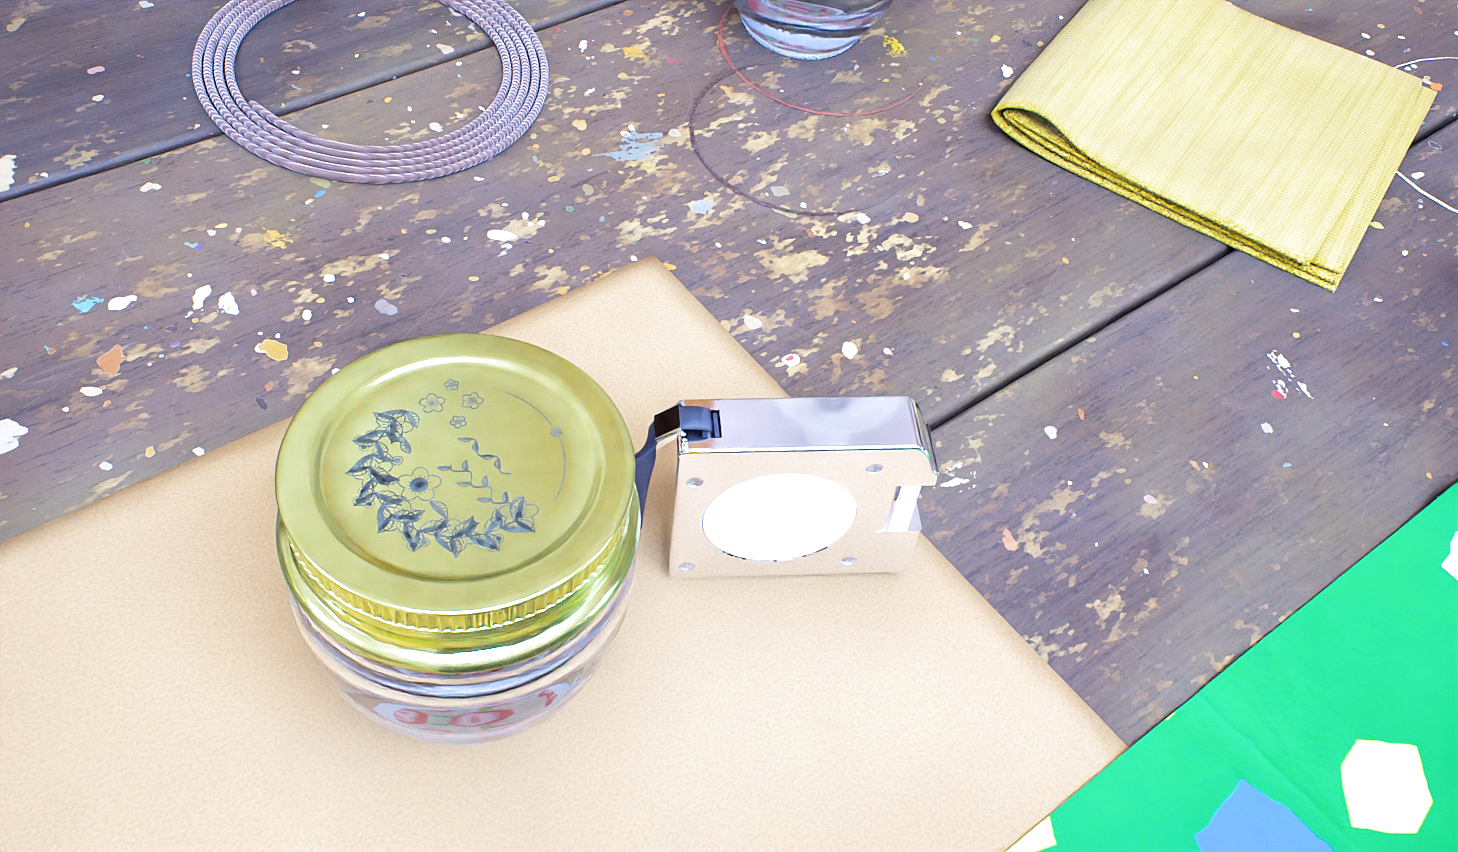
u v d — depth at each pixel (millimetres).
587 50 474
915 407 313
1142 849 312
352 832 293
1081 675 340
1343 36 533
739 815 306
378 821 295
